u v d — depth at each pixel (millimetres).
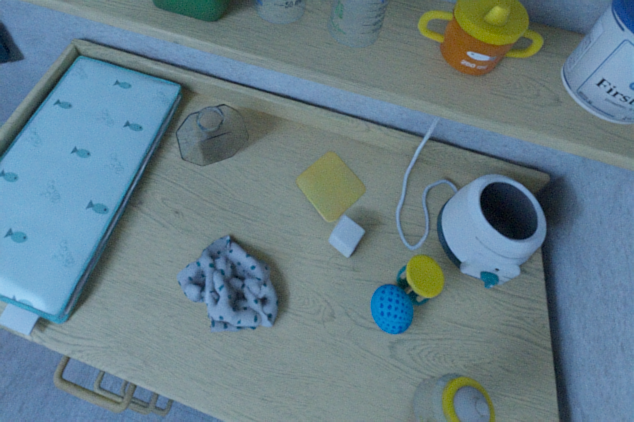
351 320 652
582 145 452
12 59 1113
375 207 765
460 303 675
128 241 708
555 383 617
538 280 702
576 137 457
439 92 485
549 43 543
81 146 766
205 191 768
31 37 1000
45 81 839
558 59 526
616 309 584
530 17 567
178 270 684
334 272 694
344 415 581
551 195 804
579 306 656
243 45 515
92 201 705
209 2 496
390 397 596
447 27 501
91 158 753
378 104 796
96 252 676
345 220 709
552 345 695
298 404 586
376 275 694
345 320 652
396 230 741
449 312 666
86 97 832
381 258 711
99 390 885
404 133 804
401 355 628
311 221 744
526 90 493
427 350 633
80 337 622
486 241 625
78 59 895
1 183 717
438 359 627
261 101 847
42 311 608
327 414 581
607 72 441
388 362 621
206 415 1213
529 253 617
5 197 703
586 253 670
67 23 911
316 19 549
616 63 429
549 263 757
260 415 577
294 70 501
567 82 494
